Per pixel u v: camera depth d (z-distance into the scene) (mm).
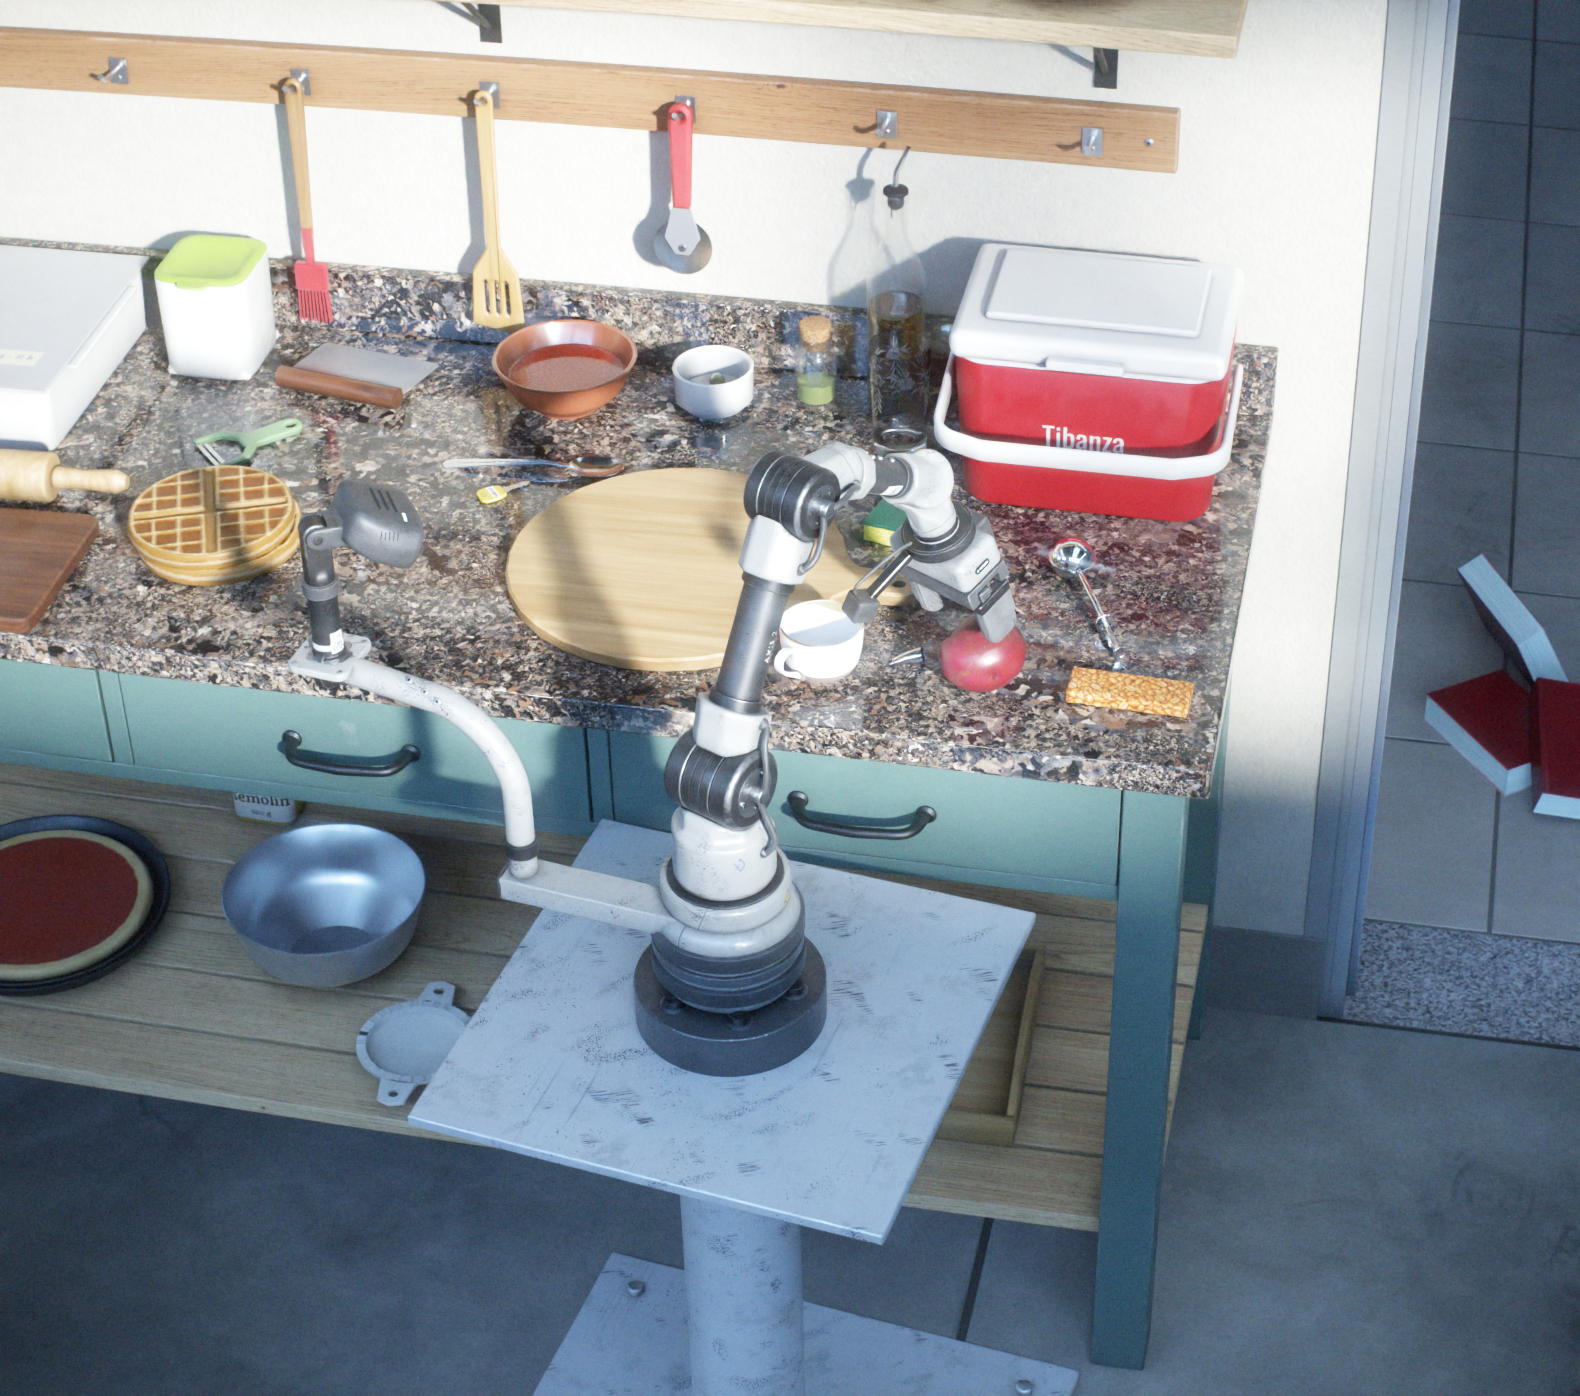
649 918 2838
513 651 3123
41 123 3585
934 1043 2903
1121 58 3265
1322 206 3316
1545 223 5663
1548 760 4258
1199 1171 3755
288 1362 3530
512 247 3555
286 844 3781
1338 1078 3879
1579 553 4800
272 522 3247
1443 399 5168
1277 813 3798
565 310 3562
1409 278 3344
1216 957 3941
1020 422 3246
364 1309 3595
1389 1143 3785
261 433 3448
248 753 3240
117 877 3843
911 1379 3483
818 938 3025
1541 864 4203
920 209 3420
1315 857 3821
